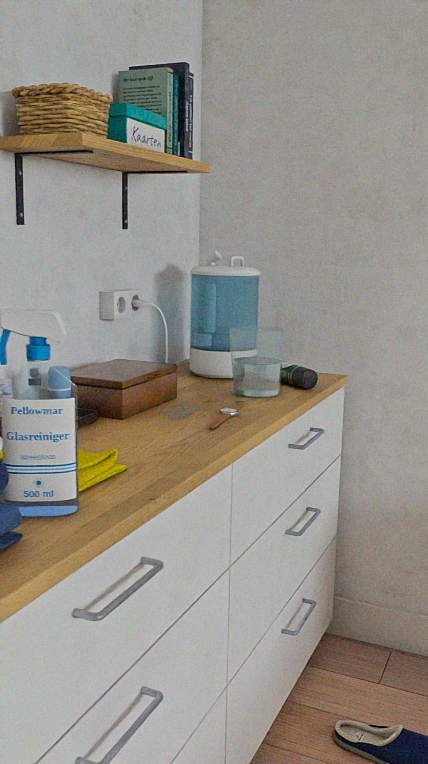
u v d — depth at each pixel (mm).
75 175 1603
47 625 812
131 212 1833
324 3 1947
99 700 936
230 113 2101
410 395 2022
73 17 1545
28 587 764
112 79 1700
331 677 2001
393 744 1659
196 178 2150
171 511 1076
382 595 2150
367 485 2114
